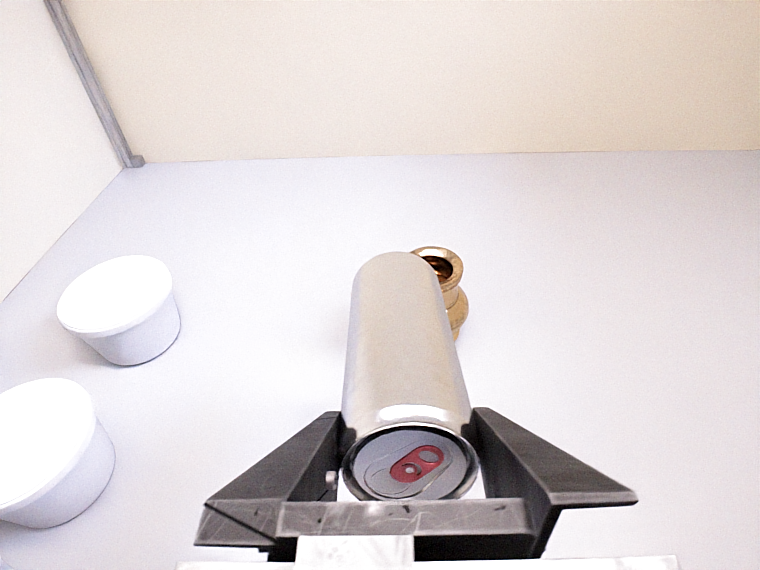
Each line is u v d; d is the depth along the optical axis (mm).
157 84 739
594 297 521
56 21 659
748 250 564
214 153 824
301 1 641
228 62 708
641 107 715
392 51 682
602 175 715
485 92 716
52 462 326
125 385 470
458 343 485
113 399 458
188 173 804
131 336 449
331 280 571
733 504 347
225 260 614
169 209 719
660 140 751
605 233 607
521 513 87
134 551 350
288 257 610
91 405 365
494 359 466
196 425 431
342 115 759
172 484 389
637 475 370
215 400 450
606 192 679
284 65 706
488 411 179
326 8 646
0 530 366
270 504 97
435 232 631
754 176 689
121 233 678
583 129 748
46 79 651
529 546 88
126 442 421
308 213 685
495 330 495
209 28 674
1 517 323
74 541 358
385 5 639
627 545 332
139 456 410
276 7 649
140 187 778
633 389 430
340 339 499
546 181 711
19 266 608
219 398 452
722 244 576
